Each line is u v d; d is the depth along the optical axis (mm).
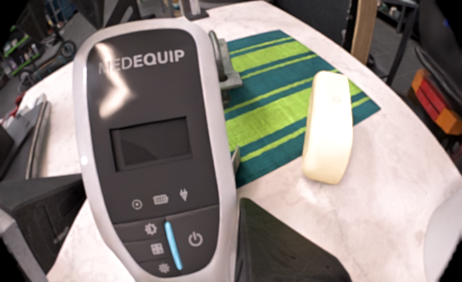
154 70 80
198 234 84
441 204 185
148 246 78
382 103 319
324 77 241
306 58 398
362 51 748
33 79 2090
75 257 198
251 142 286
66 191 71
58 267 186
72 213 75
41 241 52
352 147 271
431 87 409
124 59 76
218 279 85
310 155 204
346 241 200
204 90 86
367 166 252
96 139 73
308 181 249
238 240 79
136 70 78
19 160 238
